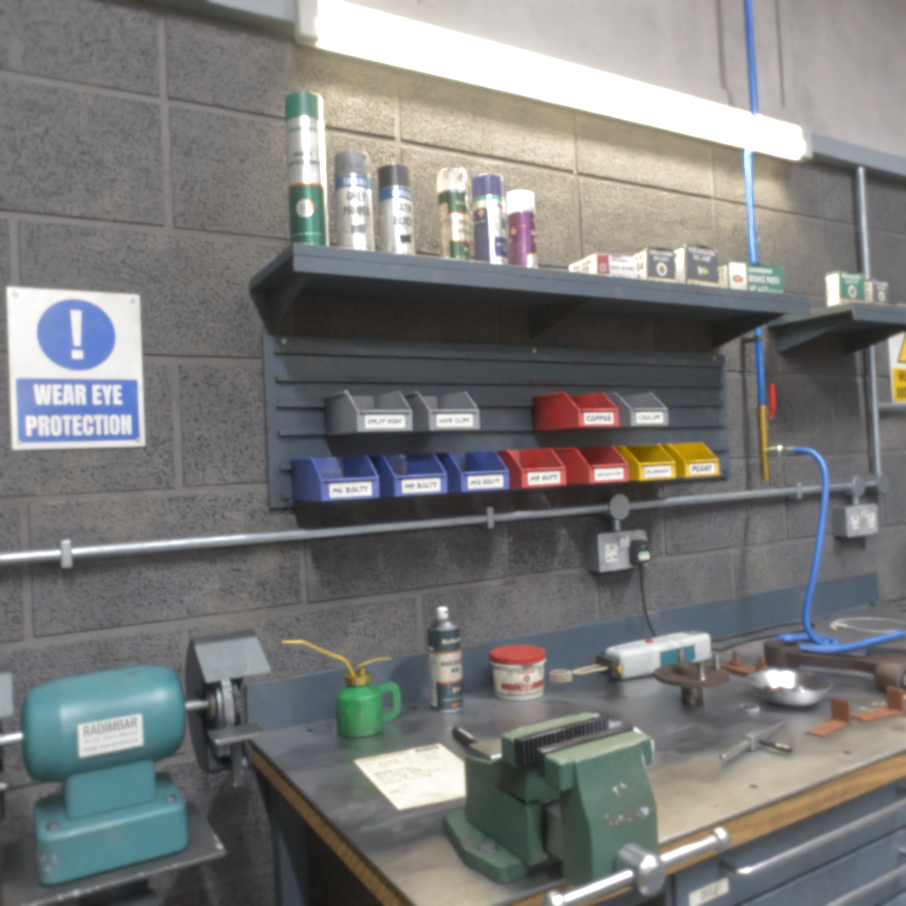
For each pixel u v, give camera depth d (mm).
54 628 1267
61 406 1281
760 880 1066
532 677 1530
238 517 1422
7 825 1223
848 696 1452
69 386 1288
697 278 1720
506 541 1709
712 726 1330
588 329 1839
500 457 1574
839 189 2344
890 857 1213
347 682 1382
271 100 1480
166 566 1357
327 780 1175
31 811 1241
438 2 1667
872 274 2407
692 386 1969
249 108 1459
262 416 1451
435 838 975
